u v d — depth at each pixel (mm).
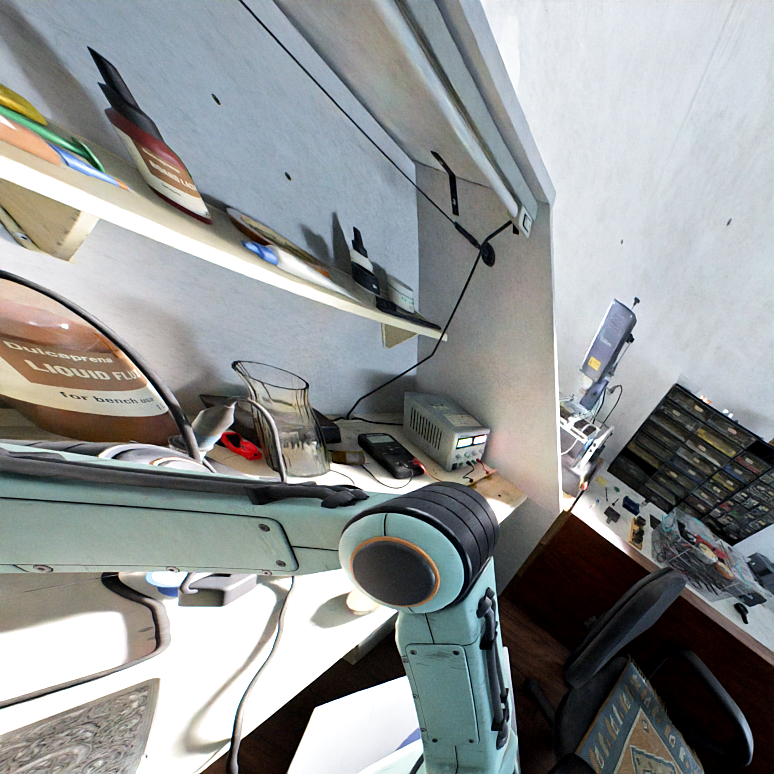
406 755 314
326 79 484
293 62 461
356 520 111
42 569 136
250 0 431
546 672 1188
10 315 396
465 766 188
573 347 1441
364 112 521
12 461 124
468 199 577
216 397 529
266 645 362
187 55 414
